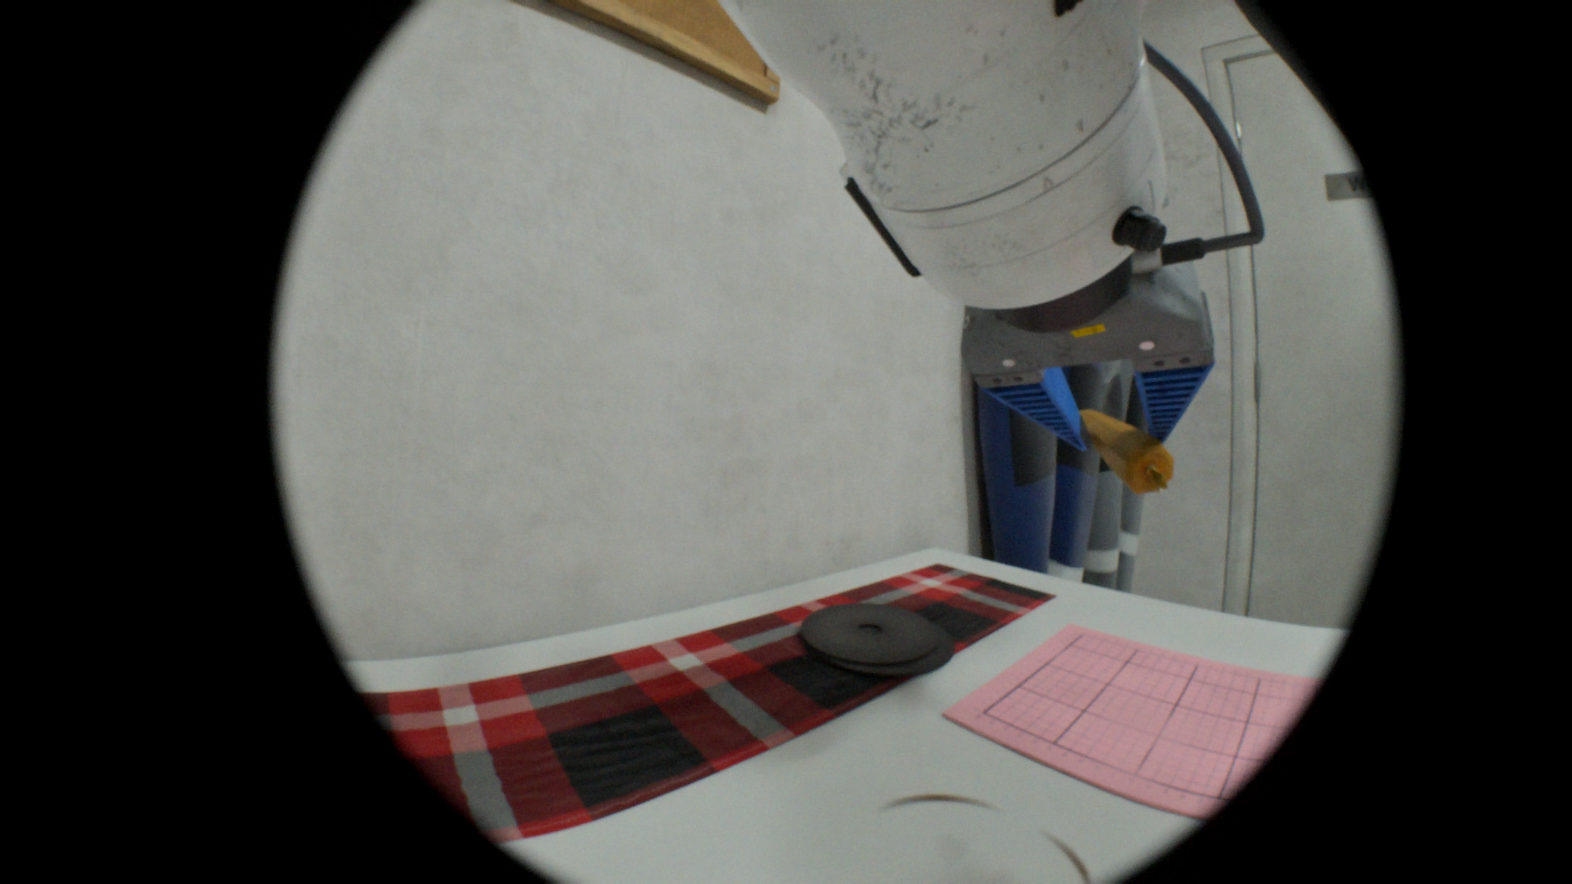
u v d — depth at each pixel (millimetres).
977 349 222
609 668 348
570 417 412
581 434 418
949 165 113
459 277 353
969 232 128
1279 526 1084
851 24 87
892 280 707
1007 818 218
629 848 188
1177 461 1265
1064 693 334
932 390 770
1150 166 124
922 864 191
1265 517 1110
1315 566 1011
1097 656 391
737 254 529
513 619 373
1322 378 1039
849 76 99
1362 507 943
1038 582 600
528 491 387
